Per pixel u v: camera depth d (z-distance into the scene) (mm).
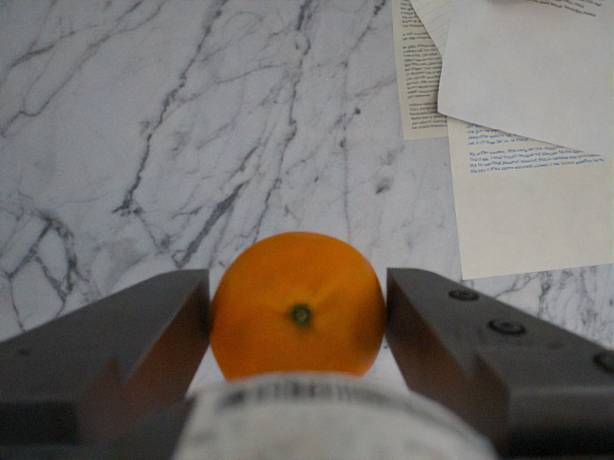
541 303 322
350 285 120
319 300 113
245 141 308
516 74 322
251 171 307
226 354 122
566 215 324
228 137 307
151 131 303
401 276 133
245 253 134
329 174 312
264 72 310
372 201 314
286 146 310
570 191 325
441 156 319
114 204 300
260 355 115
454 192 318
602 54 329
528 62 323
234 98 308
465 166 319
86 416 59
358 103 315
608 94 329
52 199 296
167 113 304
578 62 327
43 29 299
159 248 301
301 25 313
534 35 324
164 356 93
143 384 81
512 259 320
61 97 299
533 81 324
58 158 297
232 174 306
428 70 319
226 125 307
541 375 63
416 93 318
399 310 124
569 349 71
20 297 293
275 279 118
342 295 117
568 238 324
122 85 302
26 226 295
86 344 86
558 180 325
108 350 83
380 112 316
